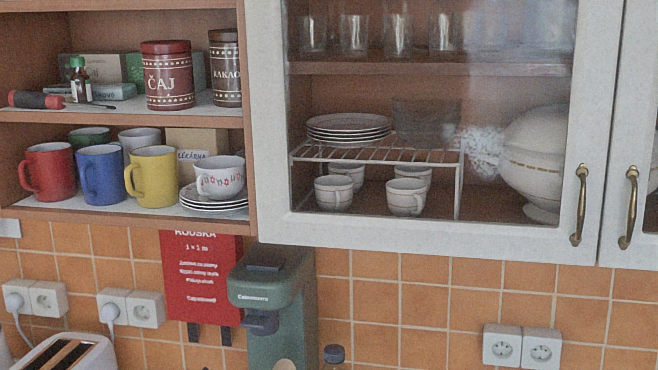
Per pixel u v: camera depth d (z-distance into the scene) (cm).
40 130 123.1
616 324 123.6
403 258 129.7
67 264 149.7
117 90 115.0
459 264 127.3
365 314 135.5
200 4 95.8
